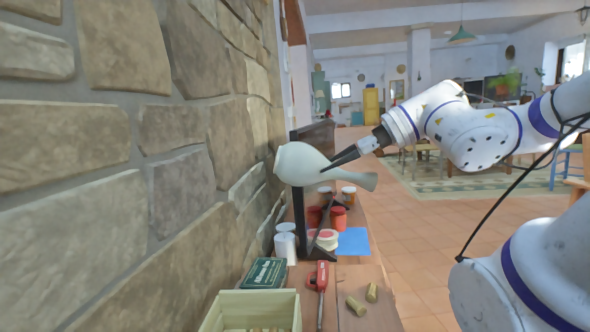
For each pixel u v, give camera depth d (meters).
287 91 2.028
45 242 0.257
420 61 6.321
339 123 14.829
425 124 0.601
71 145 0.300
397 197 3.229
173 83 0.522
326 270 0.687
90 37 0.332
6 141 0.237
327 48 9.327
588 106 0.410
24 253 0.240
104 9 0.356
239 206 0.808
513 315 0.363
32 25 0.272
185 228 0.529
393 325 0.524
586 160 1.487
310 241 0.963
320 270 0.688
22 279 0.238
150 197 0.420
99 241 0.316
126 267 0.356
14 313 0.232
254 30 1.137
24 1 0.258
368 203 3.124
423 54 6.282
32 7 0.265
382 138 0.657
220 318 0.528
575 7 6.334
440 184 3.547
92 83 0.333
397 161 5.142
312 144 1.036
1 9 0.247
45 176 0.268
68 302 0.279
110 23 0.364
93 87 0.334
